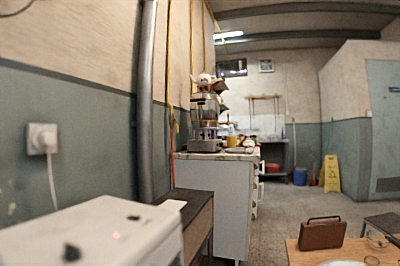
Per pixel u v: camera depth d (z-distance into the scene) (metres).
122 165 0.750
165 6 1.102
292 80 3.586
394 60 1.616
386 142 1.703
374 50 1.732
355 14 1.989
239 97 4.014
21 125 0.357
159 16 1.033
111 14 0.650
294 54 3.553
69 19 0.467
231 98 4.079
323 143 3.268
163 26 1.088
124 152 0.767
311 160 3.435
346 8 1.806
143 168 0.797
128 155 0.792
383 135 1.722
